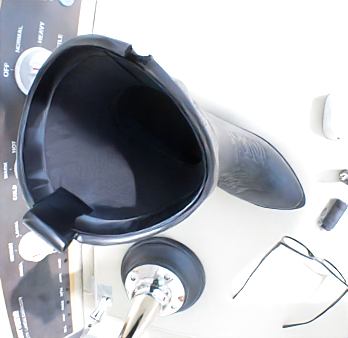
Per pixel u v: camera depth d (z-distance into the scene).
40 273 0.438
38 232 0.134
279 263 0.410
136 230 0.152
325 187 0.377
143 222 0.162
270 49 0.364
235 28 0.369
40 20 0.355
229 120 0.394
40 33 0.361
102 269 0.486
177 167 0.259
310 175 0.379
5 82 0.337
